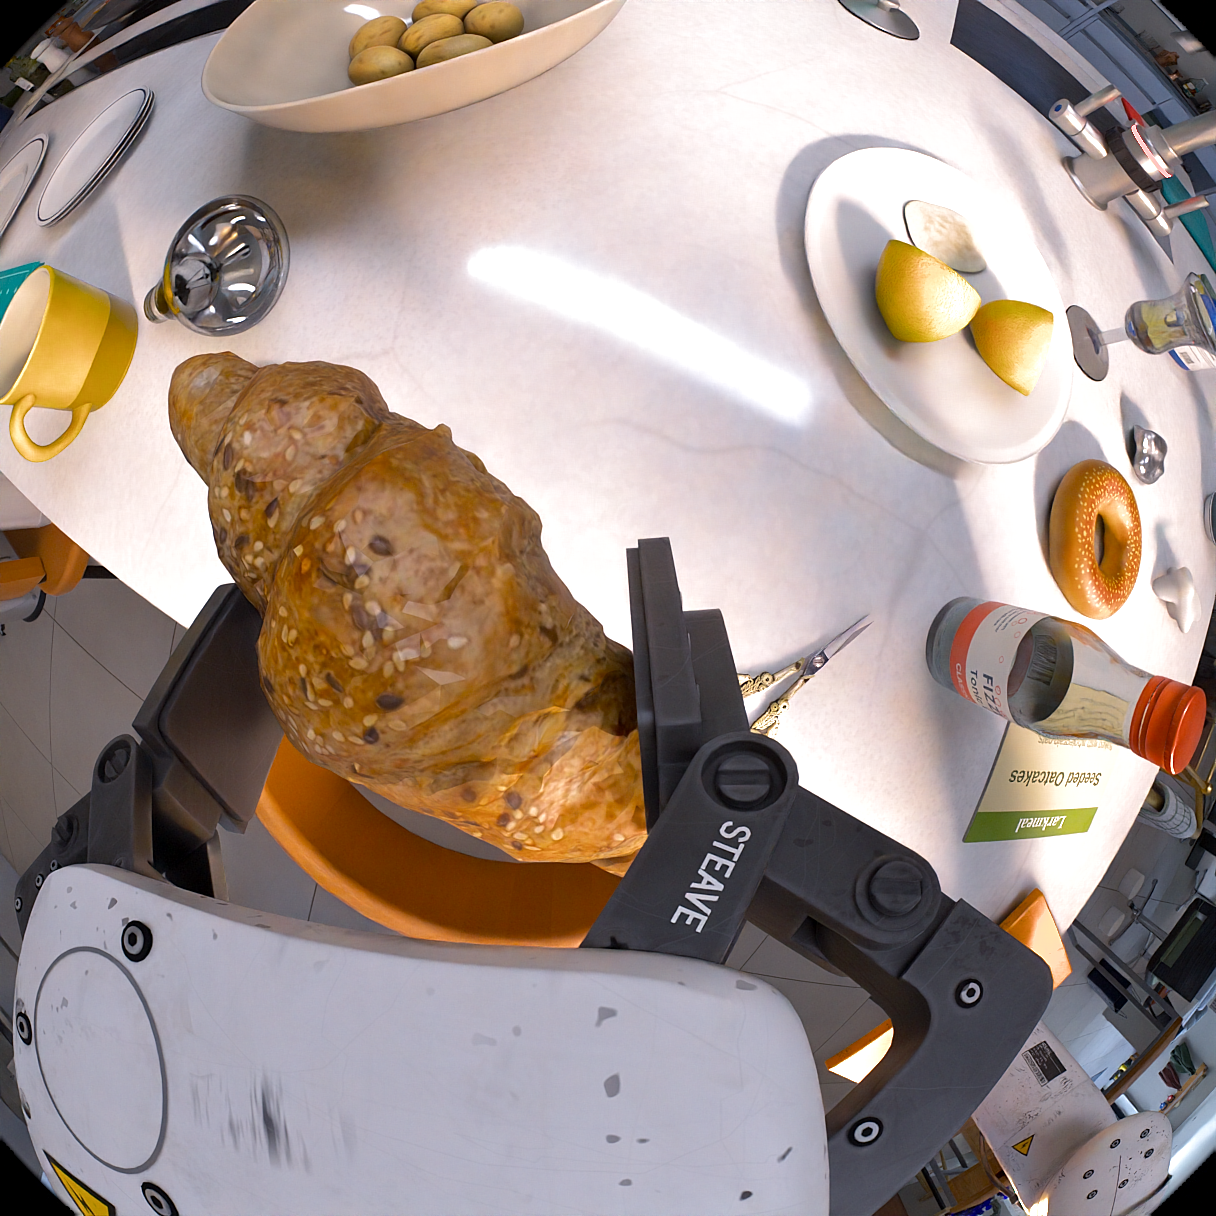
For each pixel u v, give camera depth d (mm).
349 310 234
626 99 222
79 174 162
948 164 234
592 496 256
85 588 1094
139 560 243
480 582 82
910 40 210
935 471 263
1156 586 280
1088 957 1416
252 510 77
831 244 230
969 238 233
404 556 76
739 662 271
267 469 76
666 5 206
